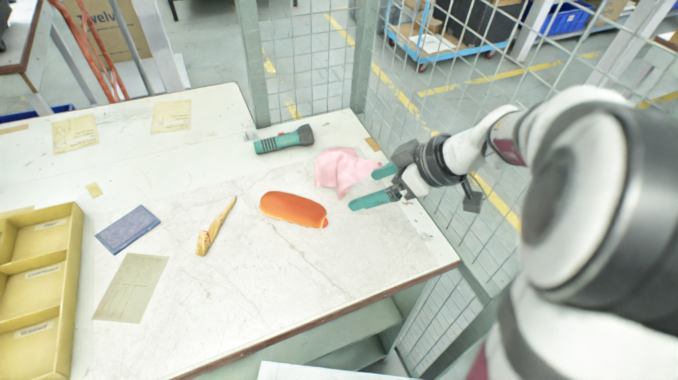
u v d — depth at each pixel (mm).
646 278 98
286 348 1026
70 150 901
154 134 957
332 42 3208
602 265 99
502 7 2717
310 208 734
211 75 2758
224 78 2740
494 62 3112
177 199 813
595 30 3410
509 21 2855
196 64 2852
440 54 2801
